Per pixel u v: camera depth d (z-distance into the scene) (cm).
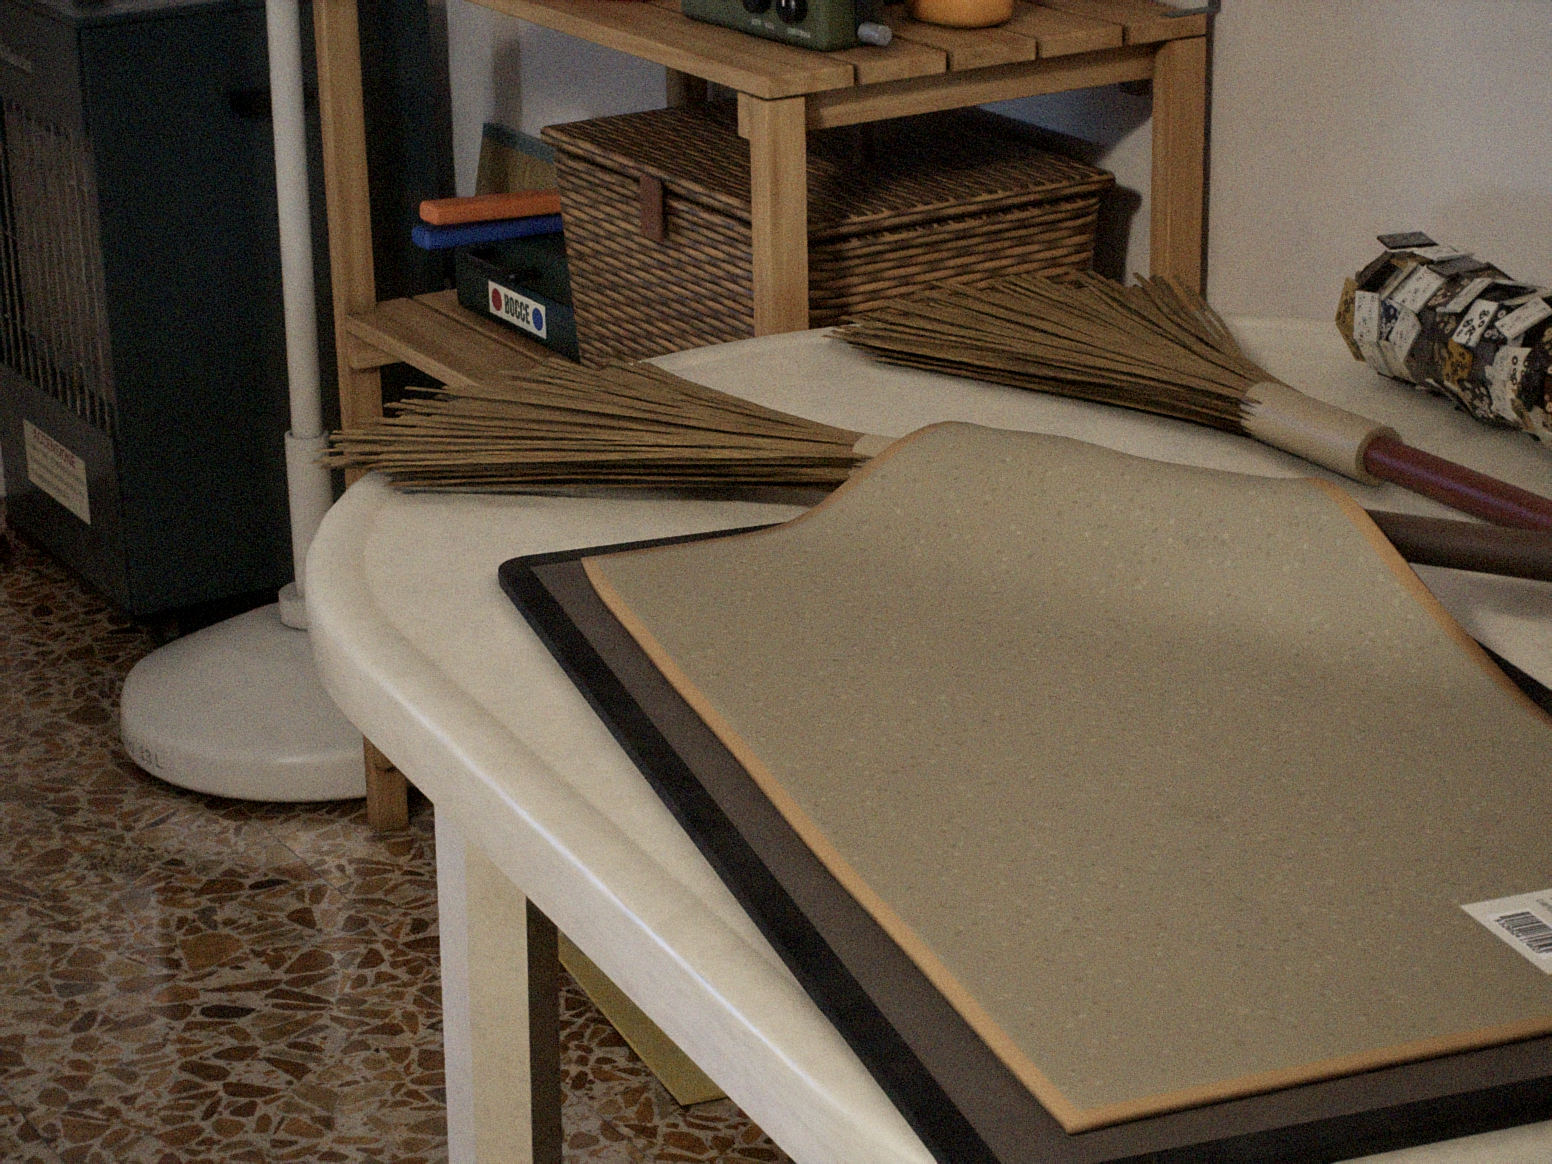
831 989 139.3
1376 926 142.5
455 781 166.8
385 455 205.0
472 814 165.3
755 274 244.9
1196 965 139.5
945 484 187.7
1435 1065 132.3
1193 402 211.4
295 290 337.0
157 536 368.5
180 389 364.9
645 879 151.3
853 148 273.5
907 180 262.7
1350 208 250.0
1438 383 210.7
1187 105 259.0
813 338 233.1
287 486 375.2
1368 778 157.1
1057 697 167.2
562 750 165.8
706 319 267.0
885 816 154.2
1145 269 273.3
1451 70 237.7
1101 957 140.3
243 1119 277.5
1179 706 165.8
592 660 174.8
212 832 331.7
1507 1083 130.7
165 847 328.5
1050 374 218.0
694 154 272.6
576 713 170.3
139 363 361.5
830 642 175.0
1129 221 273.9
